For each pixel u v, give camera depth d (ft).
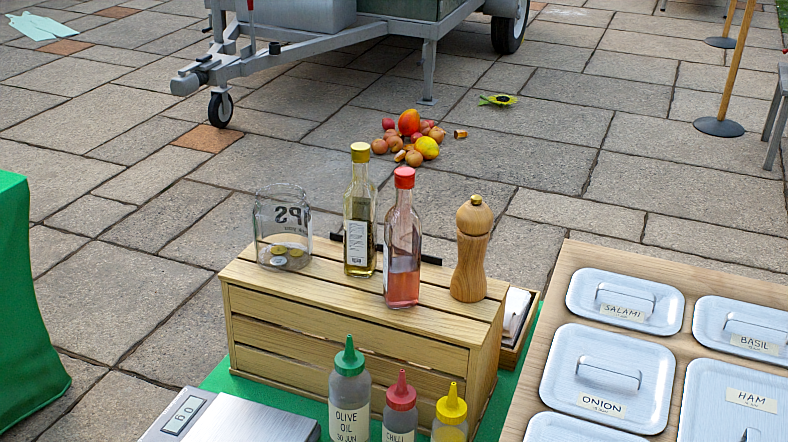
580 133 13.481
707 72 16.636
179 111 13.948
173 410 3.848
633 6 21.646
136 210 10.712
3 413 6.697
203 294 8.972
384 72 16.127
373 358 3.757
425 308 3.678
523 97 14.999
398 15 13.837
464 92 15.169
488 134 13.348
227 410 3.818
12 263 6.394
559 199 11.287
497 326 3.851
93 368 7.800
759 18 20.803
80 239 9.983
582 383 3.496
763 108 14.781
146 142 12.713
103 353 8.010
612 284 3.821
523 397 3.460
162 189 11.261
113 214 10.583
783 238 10.439
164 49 17.150
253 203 10.956
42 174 11.598
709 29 19.701
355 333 3.723
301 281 3.853
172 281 9.195
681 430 3.263
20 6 20.071
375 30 13.770
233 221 10.490
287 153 12.465
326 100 14.604
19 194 6.215
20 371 6.803
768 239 10.402
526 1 17.454
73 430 7.053
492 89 15.355
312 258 4.043
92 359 7.941
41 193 11.067
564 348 3.650
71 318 8.517
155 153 12.351
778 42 18.796
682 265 4.011
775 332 3.645
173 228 10.284
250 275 3.890
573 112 14.357
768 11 21.505
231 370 4.221
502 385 4.211
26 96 14.413
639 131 13.625
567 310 3.830
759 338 3.624
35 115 13.608
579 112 14.364
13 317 6.567
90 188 11.238
